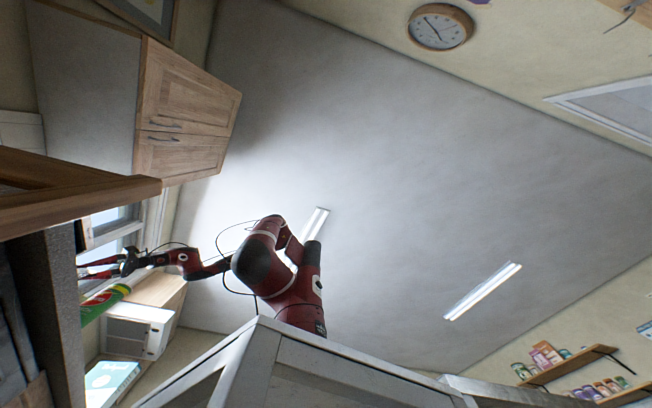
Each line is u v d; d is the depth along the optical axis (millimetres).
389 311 2503
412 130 1530
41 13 595
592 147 1583
